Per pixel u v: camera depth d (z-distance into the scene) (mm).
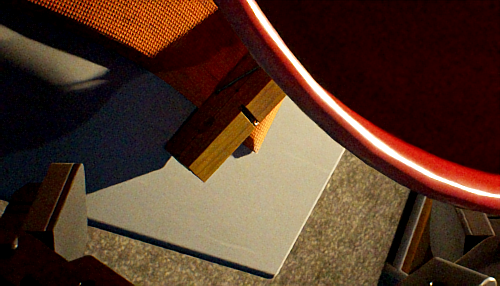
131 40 287
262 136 343
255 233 363
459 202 166
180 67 305
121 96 295
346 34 215
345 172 1893
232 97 314
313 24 207
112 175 304
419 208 2057
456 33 244
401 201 2069
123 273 1581
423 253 2091
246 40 118
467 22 249
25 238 190
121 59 289
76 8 270
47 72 273
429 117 197
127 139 303
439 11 249
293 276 1904
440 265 182
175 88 306
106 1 276
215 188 339
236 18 115
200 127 313
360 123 143
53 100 278
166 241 332
